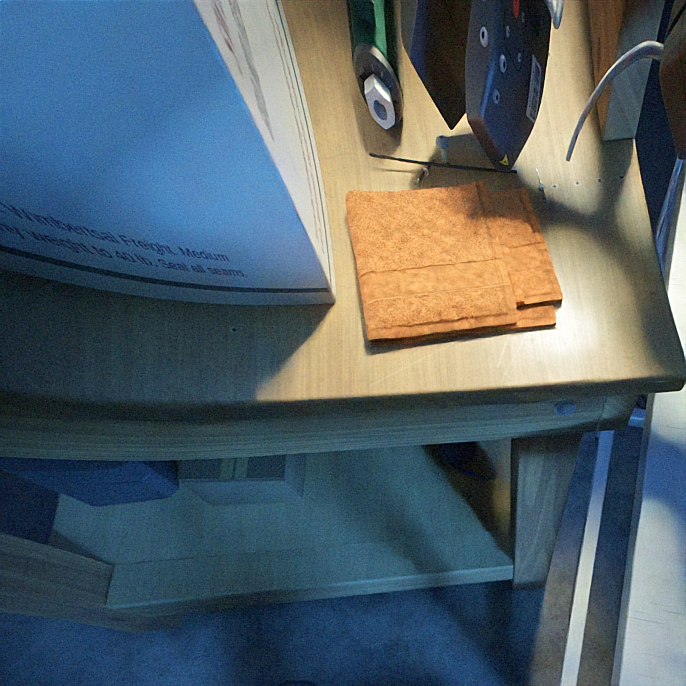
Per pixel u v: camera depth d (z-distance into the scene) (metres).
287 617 1.289
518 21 0.483
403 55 0.596
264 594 1.114
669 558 0.512
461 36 0.530
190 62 0.362
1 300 0.458
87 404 0.440
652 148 1.975
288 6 0.591
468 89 0.484
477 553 1.144
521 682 1.264
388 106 0.542
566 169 0.571
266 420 0.513
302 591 1.128
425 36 0.508
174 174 0.401
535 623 1.319
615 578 1.375
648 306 0.512
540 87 0.524
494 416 0.552
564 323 0.498
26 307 0.458
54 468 1.025
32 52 0.372
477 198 0.528
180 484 1.162
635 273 0.526
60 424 0.506
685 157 0.472
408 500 1.181
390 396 0.460
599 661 1.293
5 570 0.932
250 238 0.432
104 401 0.439
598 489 1.312
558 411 0.551
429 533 1.155
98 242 0.441
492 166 0.565
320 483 1.183
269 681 1.233
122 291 0.471
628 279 0.523
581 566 1.234
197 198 0.411
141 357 0.454
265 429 0.526
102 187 0.413
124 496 1.114
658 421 0.570
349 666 1.255
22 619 1.265
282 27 0.558
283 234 0.430
